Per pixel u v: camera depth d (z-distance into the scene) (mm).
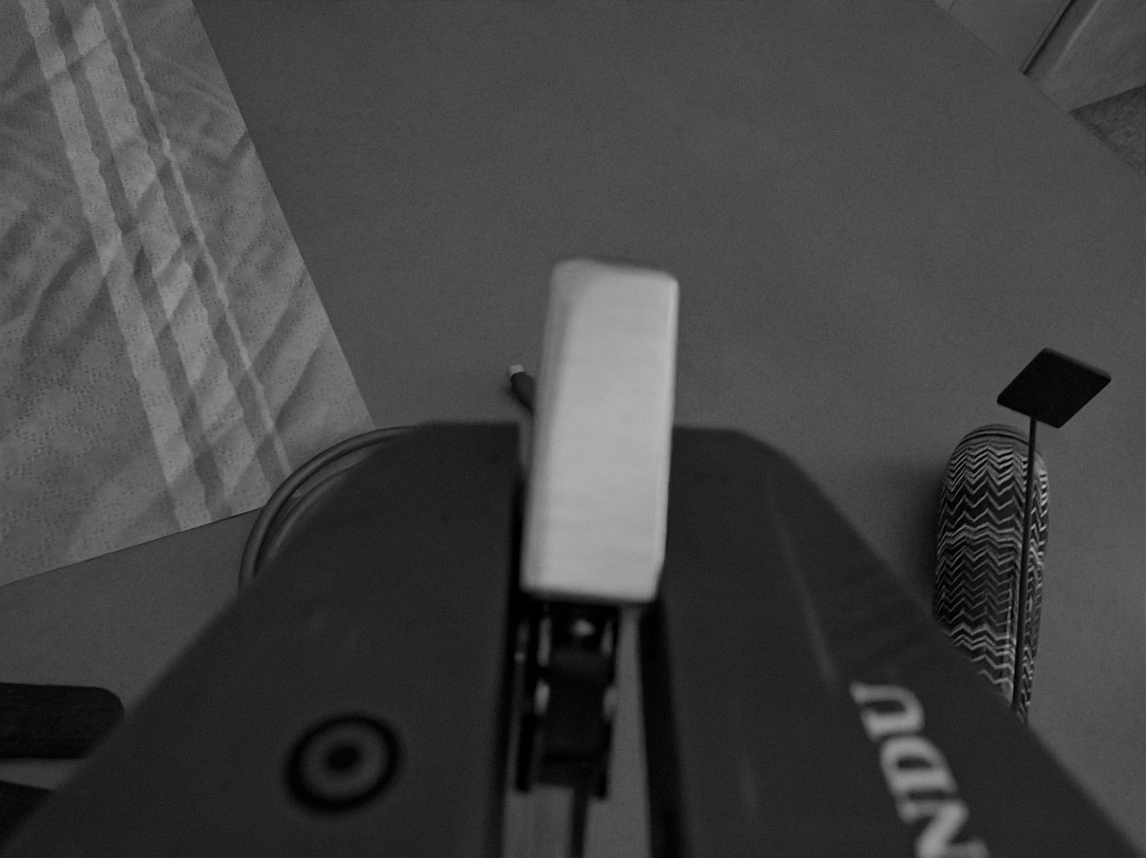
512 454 95
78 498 352
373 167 480
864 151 565
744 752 68
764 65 596
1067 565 420
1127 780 368
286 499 363
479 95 528
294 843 61
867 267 507
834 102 588
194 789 64
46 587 333
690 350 451
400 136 497
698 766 67
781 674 74
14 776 298
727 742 68
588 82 553
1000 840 63
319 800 63
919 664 75
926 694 73
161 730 68
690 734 69
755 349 459
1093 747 373
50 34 489
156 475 363
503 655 81
